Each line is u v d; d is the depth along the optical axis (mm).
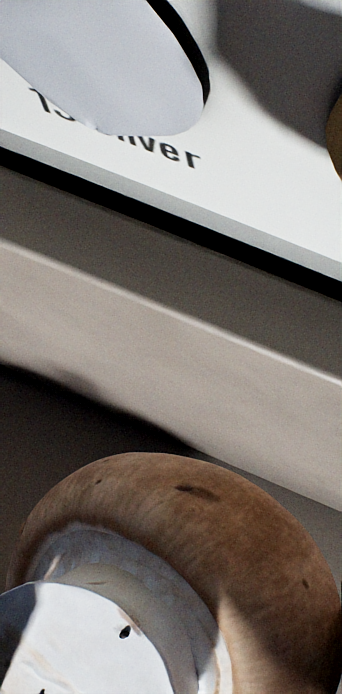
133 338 377
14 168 370
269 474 458
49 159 352
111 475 204
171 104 257
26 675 198
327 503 460
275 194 285
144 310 348
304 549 199
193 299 342
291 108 246
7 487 478
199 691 195
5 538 473
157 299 343
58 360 441
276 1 215
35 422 483
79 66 255
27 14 245
